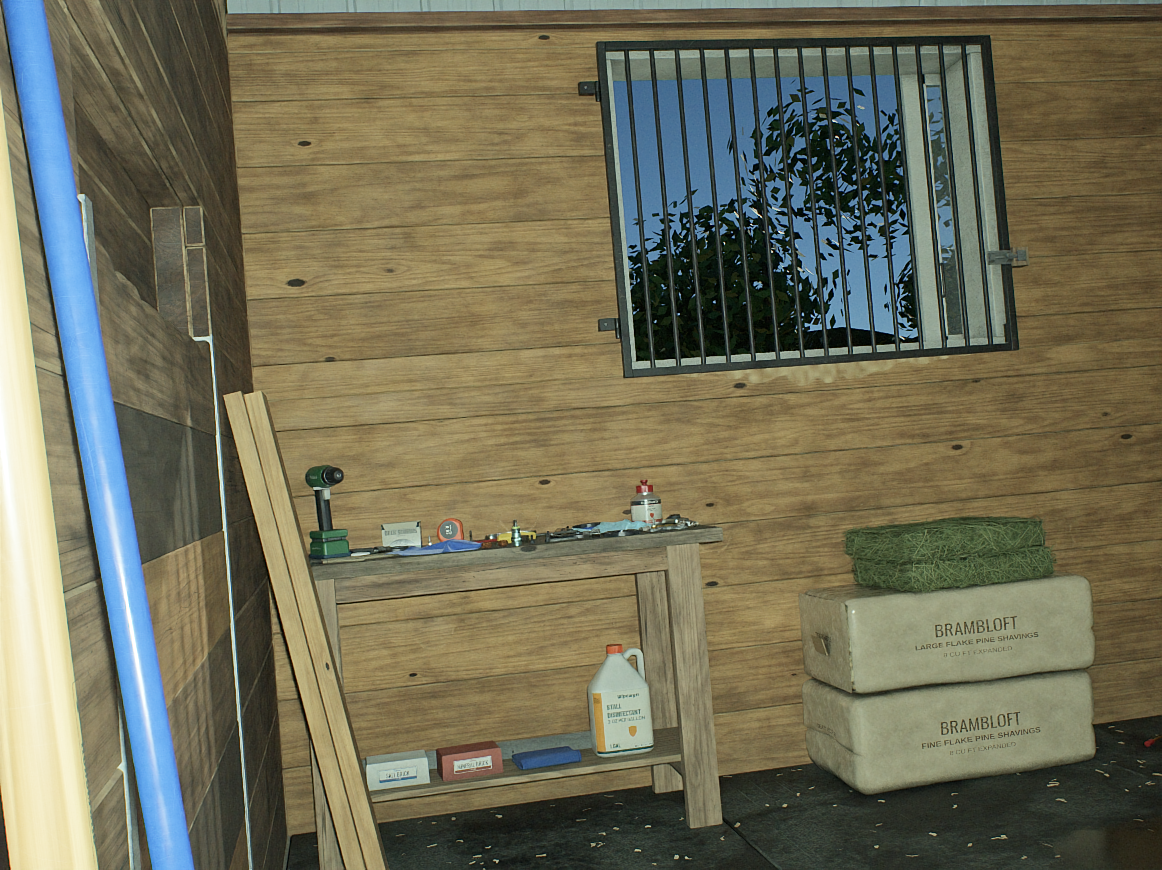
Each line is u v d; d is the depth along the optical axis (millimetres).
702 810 3198
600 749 3257
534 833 3261
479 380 3606
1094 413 3987
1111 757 3526
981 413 3910
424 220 3594
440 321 3591
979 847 2866
